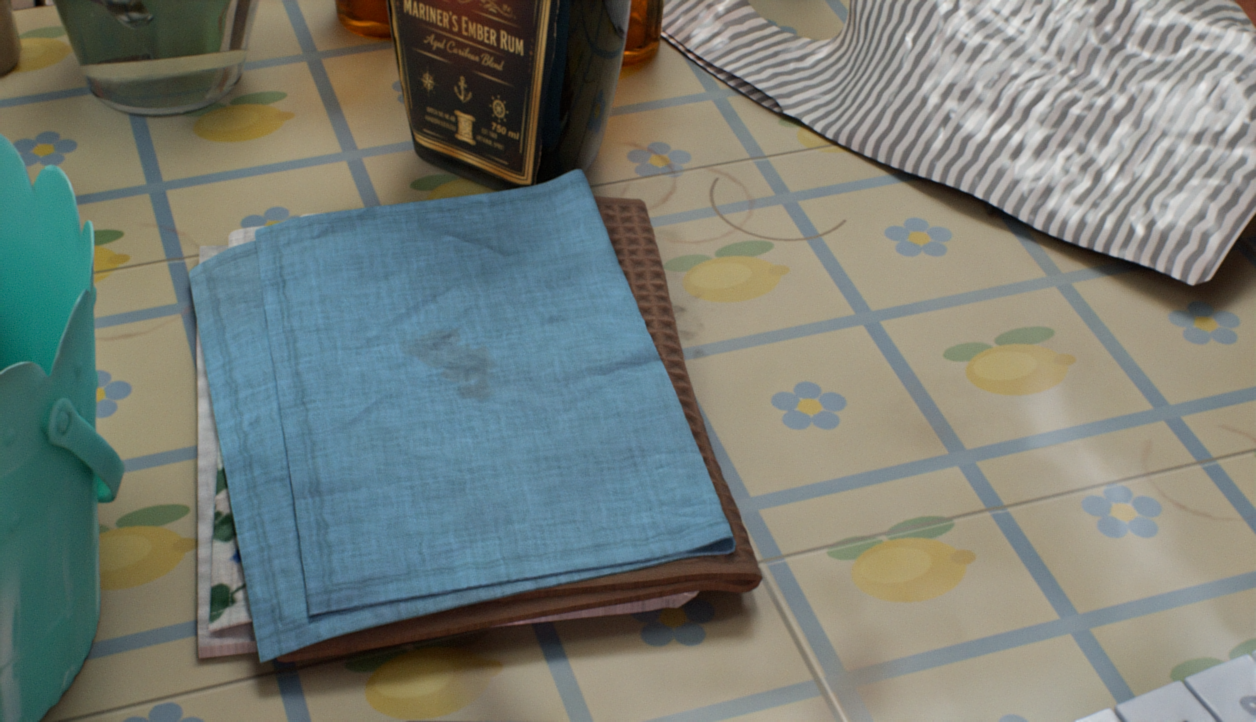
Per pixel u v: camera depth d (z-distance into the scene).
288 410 0.955
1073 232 1.096
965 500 0.946
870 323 1.047
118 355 1.015
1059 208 1.107
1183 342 1.040
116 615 0.880
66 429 0.794
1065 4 1.193
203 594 0.883
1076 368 1.022
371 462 0.926
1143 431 0.986
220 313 1.024
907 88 1.175
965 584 0.904
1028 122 1.145
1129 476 0.961
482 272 1.038
